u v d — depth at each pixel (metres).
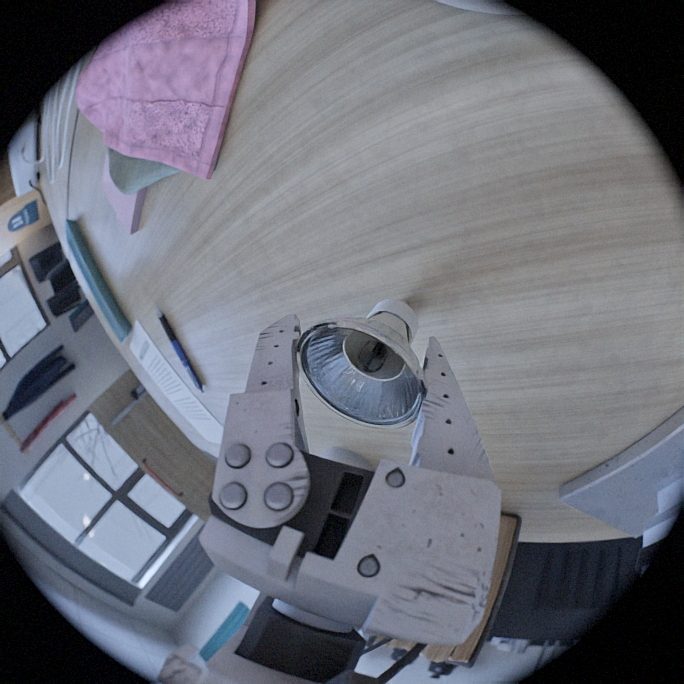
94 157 0.173
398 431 0.187
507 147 0.064
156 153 0.120
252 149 0.109
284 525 0.051
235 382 0.274
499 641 0.615
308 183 0.110
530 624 0.231
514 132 0.059
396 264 0.115
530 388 0.114
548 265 0.080
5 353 0.981
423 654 0.098
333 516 0.055
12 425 0.923
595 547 0.275
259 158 0.111
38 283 1.187
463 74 0.053
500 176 0.072
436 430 0.070
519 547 0.381
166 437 1.699
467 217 0.087
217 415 0.390
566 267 0.076
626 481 0.088
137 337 0.402
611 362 0.081
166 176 0.145
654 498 0.076
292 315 0.121
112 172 0.135
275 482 0.052
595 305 0.075
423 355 0.137
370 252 0.117
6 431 0.867
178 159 0.119
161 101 0.091
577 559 0.285
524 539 0.204
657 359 0.063
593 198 0.055
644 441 0.078
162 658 0.823
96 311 0.549
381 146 0.085
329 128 0.089
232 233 0.150
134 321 0.364
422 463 0.063
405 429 0.181
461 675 0.606
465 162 0.075
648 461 0.073
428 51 0.052
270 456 0.055
